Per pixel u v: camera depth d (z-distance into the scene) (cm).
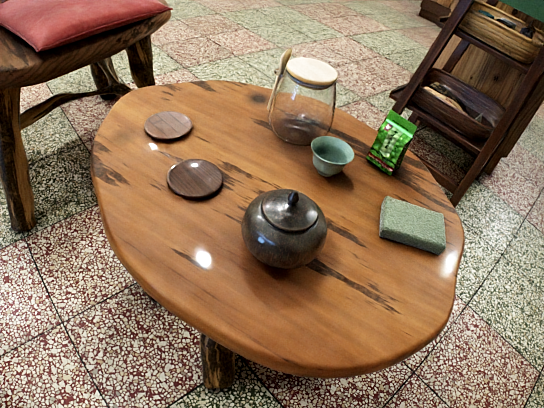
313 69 55.5
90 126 126.3
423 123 147.9
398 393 78.6
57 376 69.0
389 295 44.6
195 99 67.4
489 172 144.5
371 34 240.0
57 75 71.1
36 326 75.3
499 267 110.2
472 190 135.8
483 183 140.5
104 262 90.4
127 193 49.3
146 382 72.4
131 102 64.1
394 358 39.2
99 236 95.5
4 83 63.9
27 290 80.7
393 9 306.5
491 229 122.2
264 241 39.8
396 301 44.1
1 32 73.8
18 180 83.2
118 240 43.9
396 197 57.3
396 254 49.3
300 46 201.5
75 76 148.7
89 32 70.4
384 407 76.0
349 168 60.3
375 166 61.9
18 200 85.3
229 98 69.3
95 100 137.8
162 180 51.9
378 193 57.2
